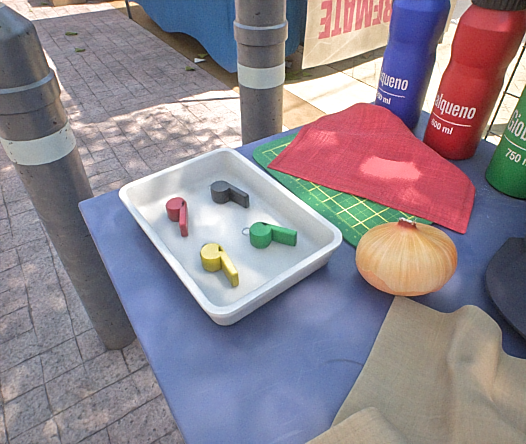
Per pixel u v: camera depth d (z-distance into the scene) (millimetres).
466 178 469
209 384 288
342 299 346
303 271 345
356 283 360
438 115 494
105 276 956
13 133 662
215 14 2365
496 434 218
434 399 267
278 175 484
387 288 322
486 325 295
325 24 2463
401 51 508
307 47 2488
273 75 942
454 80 458
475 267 374
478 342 284
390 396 279
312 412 273
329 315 334
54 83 668
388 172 487
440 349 302
